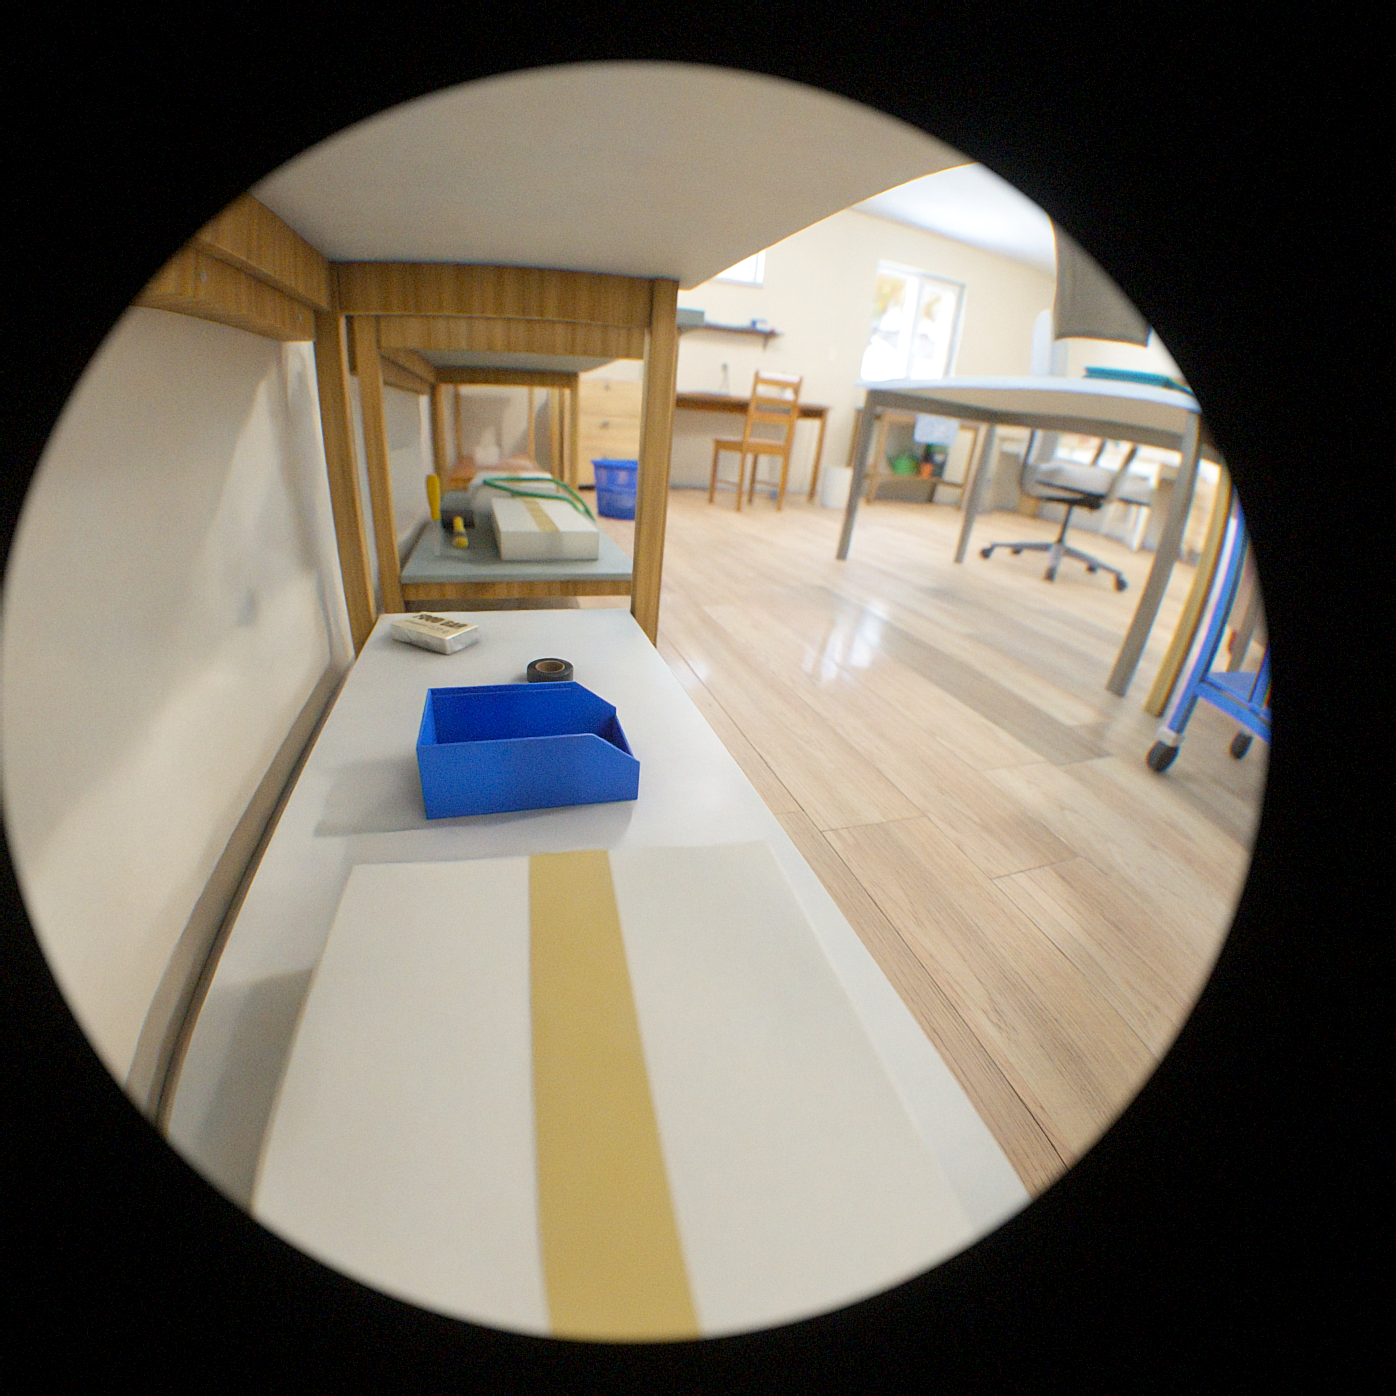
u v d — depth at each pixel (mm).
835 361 4596
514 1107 205
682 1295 149
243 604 590
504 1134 195
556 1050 228
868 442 2271
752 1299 147
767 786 895
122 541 369
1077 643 1675
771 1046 234
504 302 748
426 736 486
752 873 330
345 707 644
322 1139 185
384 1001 241
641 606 1003
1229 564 796
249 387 593
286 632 721
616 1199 177
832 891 694
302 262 558
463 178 426
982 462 2432
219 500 531
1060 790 917
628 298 781
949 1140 260
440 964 262
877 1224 168
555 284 751
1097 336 240
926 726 1107
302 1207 160
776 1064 226
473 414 4190
